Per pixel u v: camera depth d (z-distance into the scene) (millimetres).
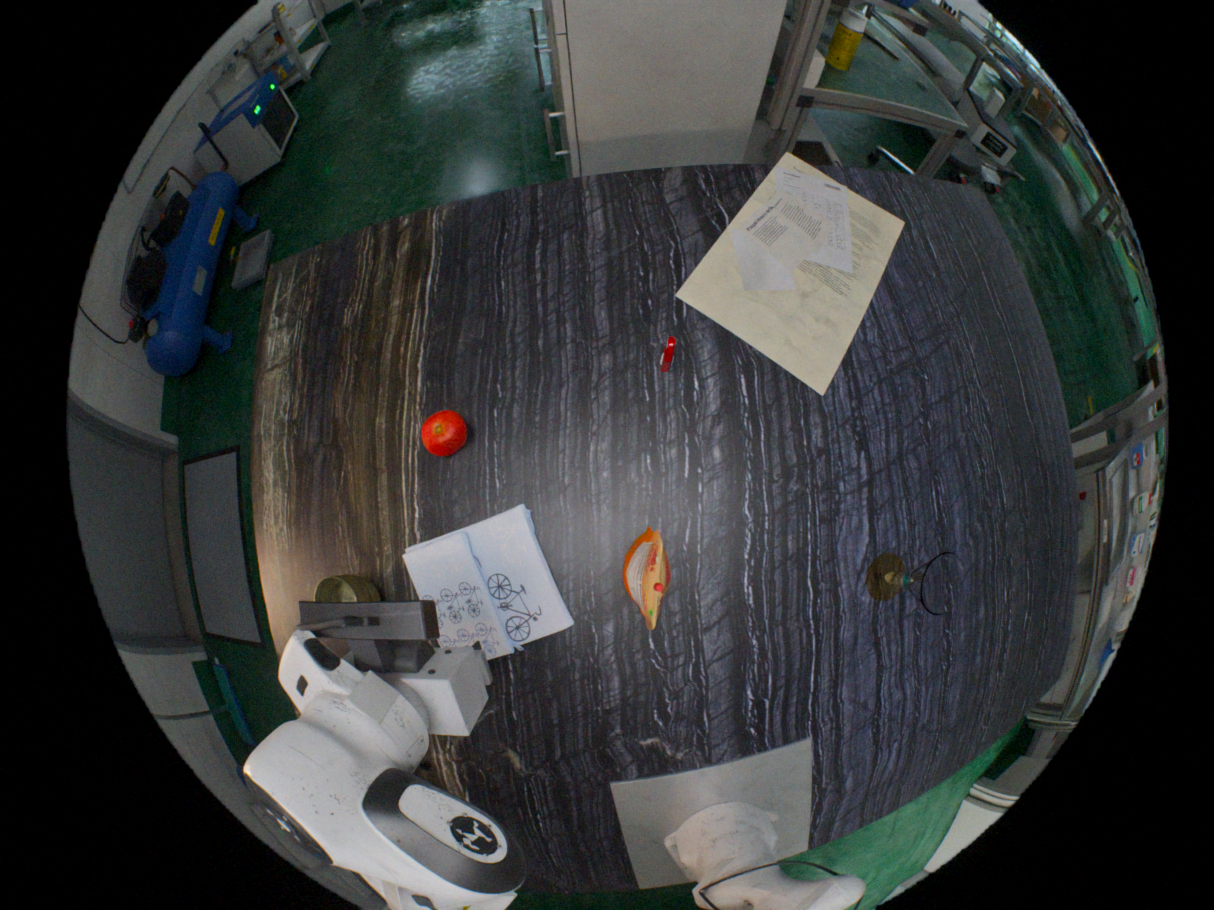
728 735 568
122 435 975
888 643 592
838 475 651
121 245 745
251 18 835
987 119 1218
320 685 237
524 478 653
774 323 702
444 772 547
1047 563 602
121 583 759
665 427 668
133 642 621
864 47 830
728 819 484
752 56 691
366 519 638
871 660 587
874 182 777
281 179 1699
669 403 675
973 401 676
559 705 581
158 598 1070
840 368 687
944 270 734
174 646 968
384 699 251
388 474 653
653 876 486
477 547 623
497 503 645
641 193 756
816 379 683
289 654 248
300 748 157
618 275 720
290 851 623
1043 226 1682
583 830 525
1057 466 646
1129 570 477
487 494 648
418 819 158
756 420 670
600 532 637
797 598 613
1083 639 525
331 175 1675
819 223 745
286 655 249
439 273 725
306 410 675
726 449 661
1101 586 510
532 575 612
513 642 586
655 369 686
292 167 1714
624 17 583
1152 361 1254
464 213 751
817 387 680
